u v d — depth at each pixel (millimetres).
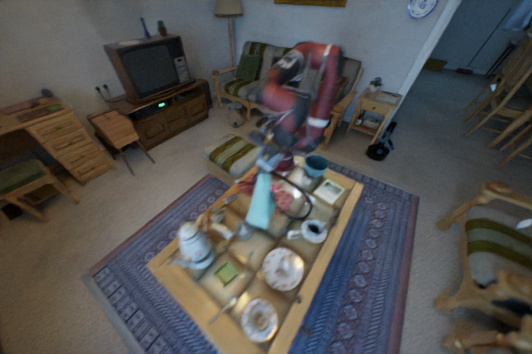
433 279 1378
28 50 1633
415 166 2213
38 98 1744
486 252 1086
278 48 2700
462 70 4378
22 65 1642
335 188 1238
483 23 3977
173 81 2300
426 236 1609
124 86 2070
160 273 889
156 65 2056
